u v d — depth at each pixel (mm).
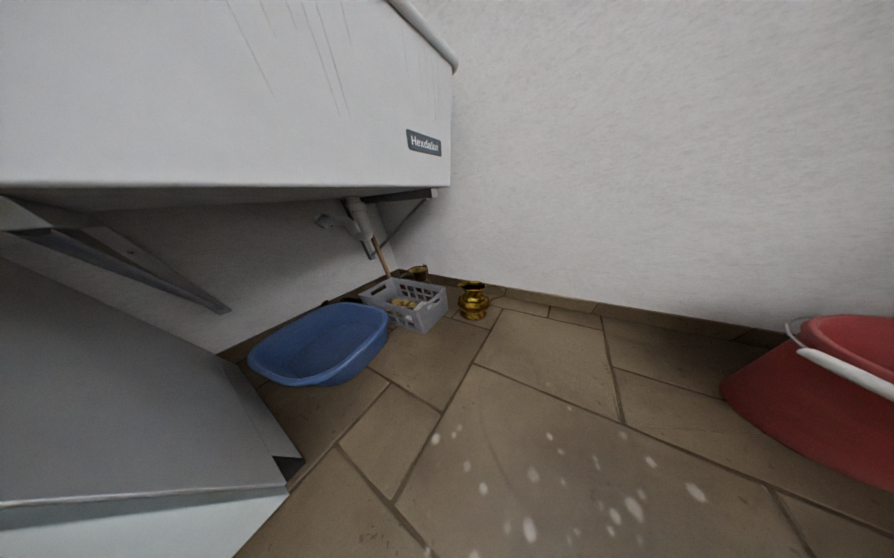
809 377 274
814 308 403
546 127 421
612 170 415
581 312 688
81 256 177
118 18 116
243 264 544
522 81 393
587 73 347
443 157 429
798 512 252
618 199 441
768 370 321
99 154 125
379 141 286
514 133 455
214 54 147
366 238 604
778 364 310
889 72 237
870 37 230
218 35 145
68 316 273
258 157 187
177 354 388
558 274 643
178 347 420
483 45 386
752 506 260
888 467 239
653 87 324
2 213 124
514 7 339
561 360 504
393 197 576
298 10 174
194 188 170
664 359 482
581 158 426
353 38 215
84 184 126
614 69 331
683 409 374
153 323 443
